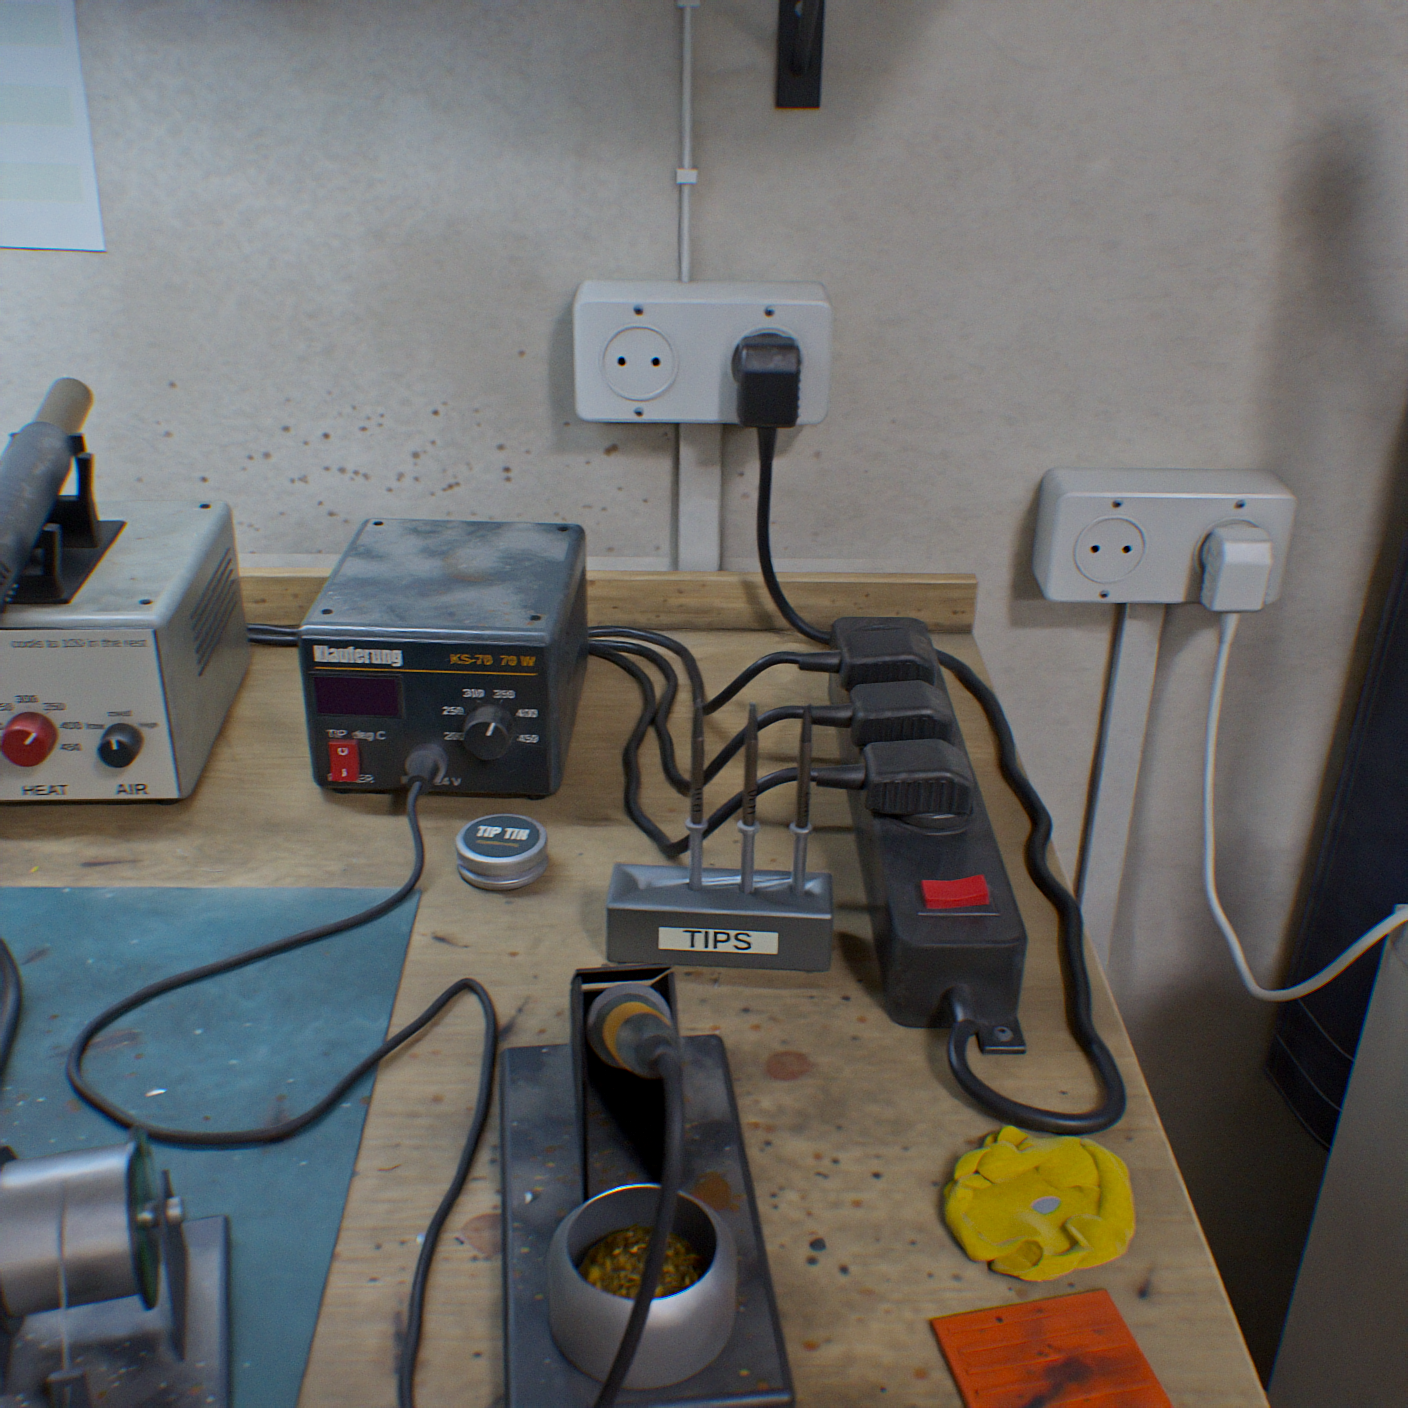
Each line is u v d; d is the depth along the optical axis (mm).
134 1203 471
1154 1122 612
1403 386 959
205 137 884
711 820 729
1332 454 978
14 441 786
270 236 909
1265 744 1073
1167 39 867
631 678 933
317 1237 552
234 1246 548
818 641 966
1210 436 972
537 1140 580
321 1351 513
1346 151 896
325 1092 617
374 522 883
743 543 1000
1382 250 922
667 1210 369
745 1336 505
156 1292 496
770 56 869
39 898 727
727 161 894
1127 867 1117
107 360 941
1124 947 1149
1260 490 949
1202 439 973
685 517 978
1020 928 650
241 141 885
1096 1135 605
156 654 754
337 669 772
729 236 913
